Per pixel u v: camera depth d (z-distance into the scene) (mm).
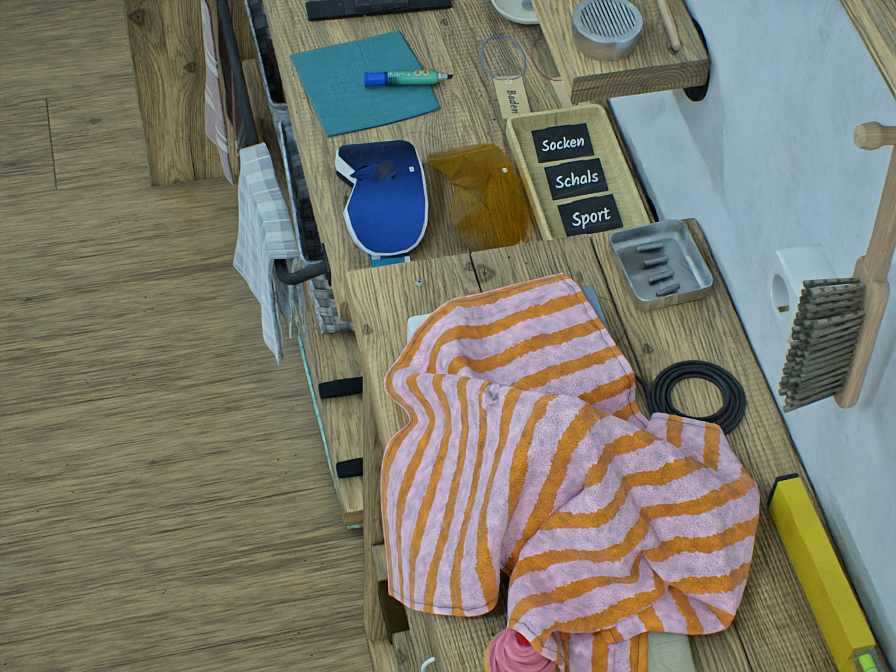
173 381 2585
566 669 1385
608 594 1395
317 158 1883
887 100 1253
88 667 2281
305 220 2402
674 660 1377
